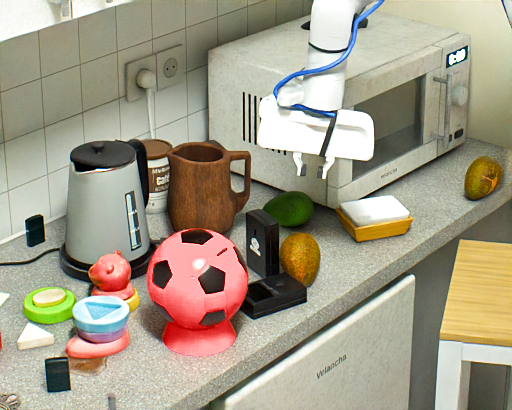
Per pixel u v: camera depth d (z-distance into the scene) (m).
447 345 2.038
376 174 2.570
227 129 2.637
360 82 2.458
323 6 2.065
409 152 2.652
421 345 2.573
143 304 2.154
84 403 1.865
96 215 2.196
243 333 2.074
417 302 2.518
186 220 2.329
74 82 2.426
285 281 2.185
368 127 2.143
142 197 2.263
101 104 2.498
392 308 2.358
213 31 2.732
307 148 2.162
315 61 2.110
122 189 2.202
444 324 2.055
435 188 2.627
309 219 2.482
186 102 2.707
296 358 2.128
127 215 2.216
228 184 2.353
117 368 1.961
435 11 2.895
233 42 2.667
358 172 2.531
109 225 2.203
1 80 2.273
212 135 2.672
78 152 2.224
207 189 2.317
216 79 2.622
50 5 1.931
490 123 2.877
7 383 1.906
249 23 2.827
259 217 2.237
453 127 2.772
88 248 2.212
